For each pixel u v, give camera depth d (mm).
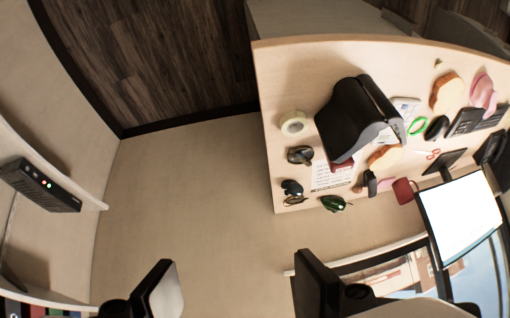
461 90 308
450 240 469
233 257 761
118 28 753
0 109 368
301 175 586
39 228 525
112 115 1195
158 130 1248
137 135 1257
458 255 428
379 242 697
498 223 422
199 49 944
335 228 768
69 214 727
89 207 643
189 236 832
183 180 1004
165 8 734
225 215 871
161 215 905
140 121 1286
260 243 781
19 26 369
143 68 973
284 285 672
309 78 319
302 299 82
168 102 1196
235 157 1042
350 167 420
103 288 699
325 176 607
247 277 708
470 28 499
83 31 698
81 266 702
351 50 275
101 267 764
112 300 52
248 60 1031
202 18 810
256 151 1046
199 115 1267
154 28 804
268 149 469
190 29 846
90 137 969
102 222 913
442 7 662
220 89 1170
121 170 1105
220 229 836
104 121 1106
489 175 701
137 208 942
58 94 718
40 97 598
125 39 812
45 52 586
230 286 693
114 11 675
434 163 634
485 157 591
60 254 599
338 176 618
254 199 897
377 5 756
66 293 540
